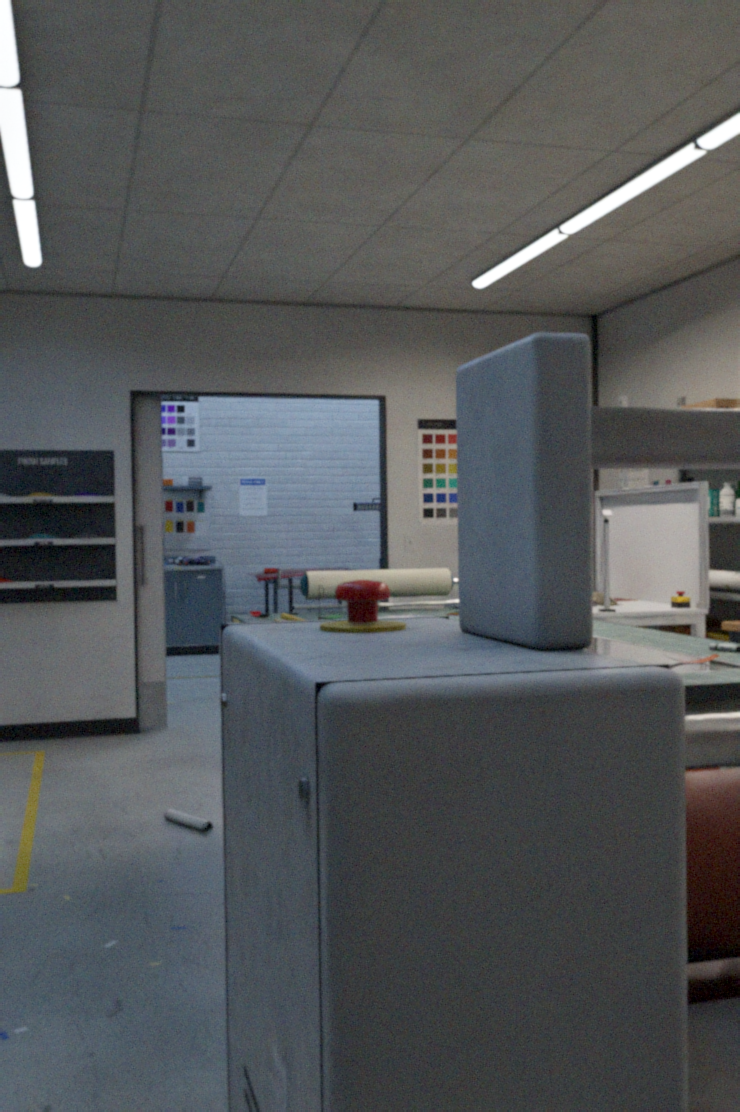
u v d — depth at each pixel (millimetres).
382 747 540
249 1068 805
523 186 4676
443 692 550
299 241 5513
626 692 575
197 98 3681
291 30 3191
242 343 6895
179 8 3048
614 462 756
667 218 5192
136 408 6860
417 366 7203
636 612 5051
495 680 562
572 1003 570
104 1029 2730
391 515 7172
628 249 5762
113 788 5315
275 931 686
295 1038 628
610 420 747
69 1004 2879
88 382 6652
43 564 6586
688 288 6400
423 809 547
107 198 4764
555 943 567
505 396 724
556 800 566
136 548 6874
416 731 545
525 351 691
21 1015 2817
